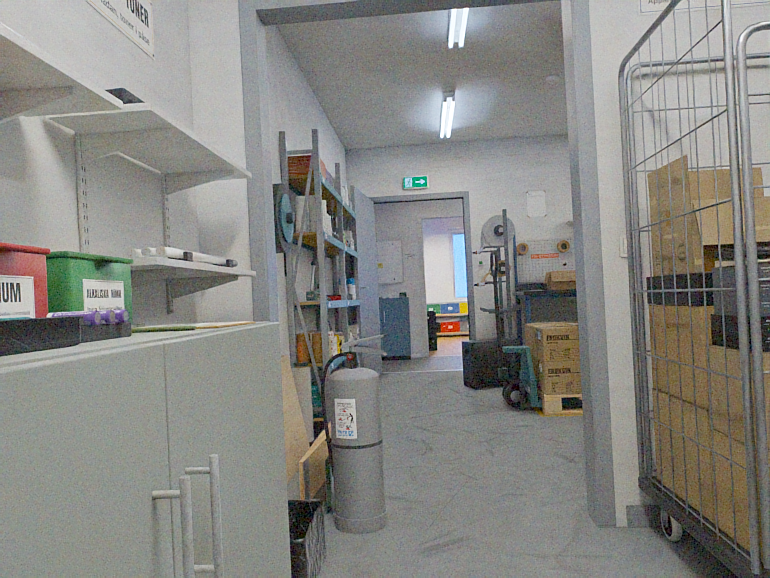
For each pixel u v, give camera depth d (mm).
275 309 2411
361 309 6030
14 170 1304
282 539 1244
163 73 2102
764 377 1468
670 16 2218
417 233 8798
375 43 4220
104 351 610
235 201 2344
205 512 837
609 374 2229
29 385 483
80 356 559
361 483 2283
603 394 2219
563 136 6953
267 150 2410
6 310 907
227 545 918
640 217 2223
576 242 2327
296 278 4105
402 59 4527
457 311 12721
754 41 2194
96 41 1668
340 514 2315
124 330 855
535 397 4411
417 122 6181
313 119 5092
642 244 2211
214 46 2353
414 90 5219
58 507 512
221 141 2349
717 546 1588
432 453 3388
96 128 1498
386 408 4843
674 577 1818
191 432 803
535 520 2324
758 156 2191
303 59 4436
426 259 13283
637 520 2207
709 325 1730
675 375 1931
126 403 635
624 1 2231
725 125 2200
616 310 2228
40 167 1394
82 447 552
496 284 4689
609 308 2230
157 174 2013
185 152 1771
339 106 5549
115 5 1778
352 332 5524
